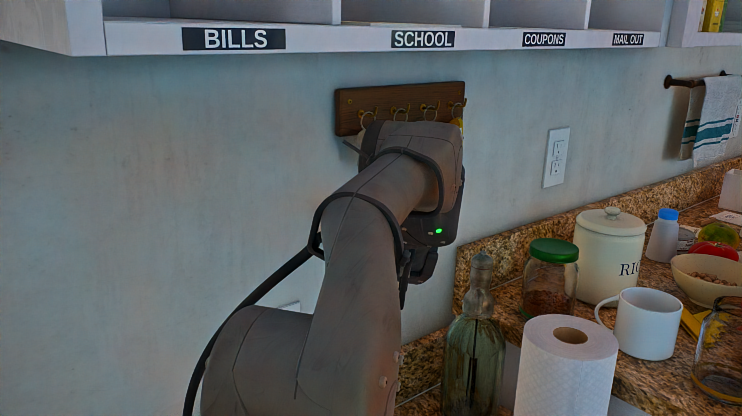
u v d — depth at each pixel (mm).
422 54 881
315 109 781
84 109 598
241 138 721
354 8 640
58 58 571
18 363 617
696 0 711
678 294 1117
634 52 1288
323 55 768
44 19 335
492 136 1039
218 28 354
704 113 1430
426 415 996
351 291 255
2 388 613
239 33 363
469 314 913
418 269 643
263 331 253
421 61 883
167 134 660
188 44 345
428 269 640
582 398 764
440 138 417
